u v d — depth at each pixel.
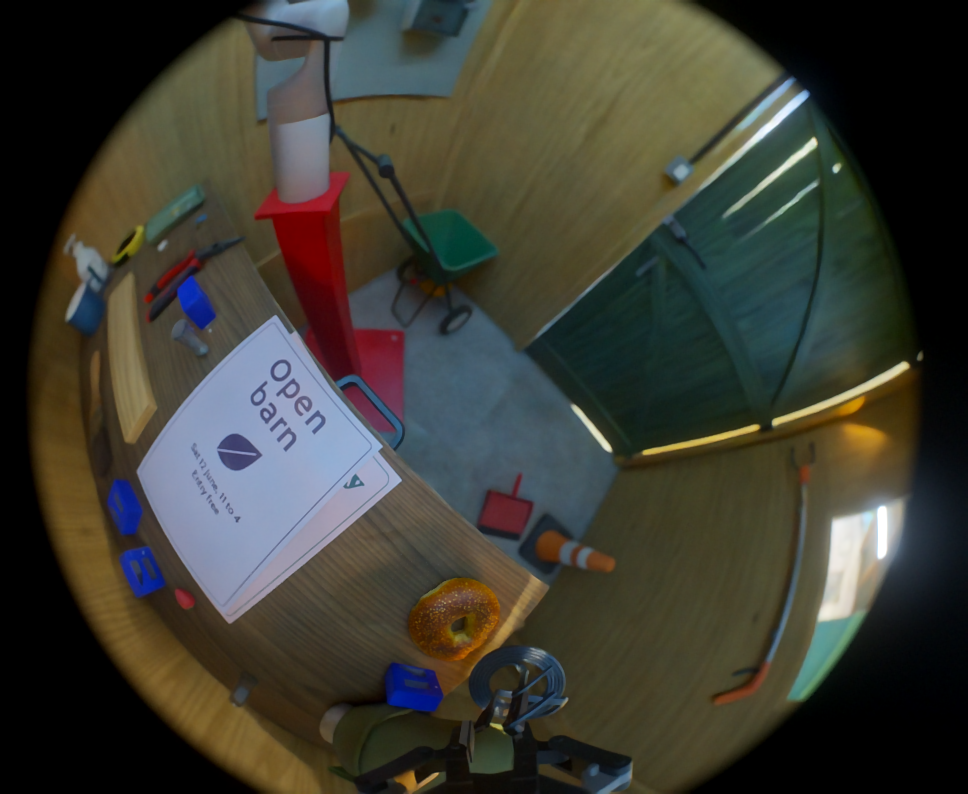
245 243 0.493
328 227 0.342
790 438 0.481
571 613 0.845
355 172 0.607
